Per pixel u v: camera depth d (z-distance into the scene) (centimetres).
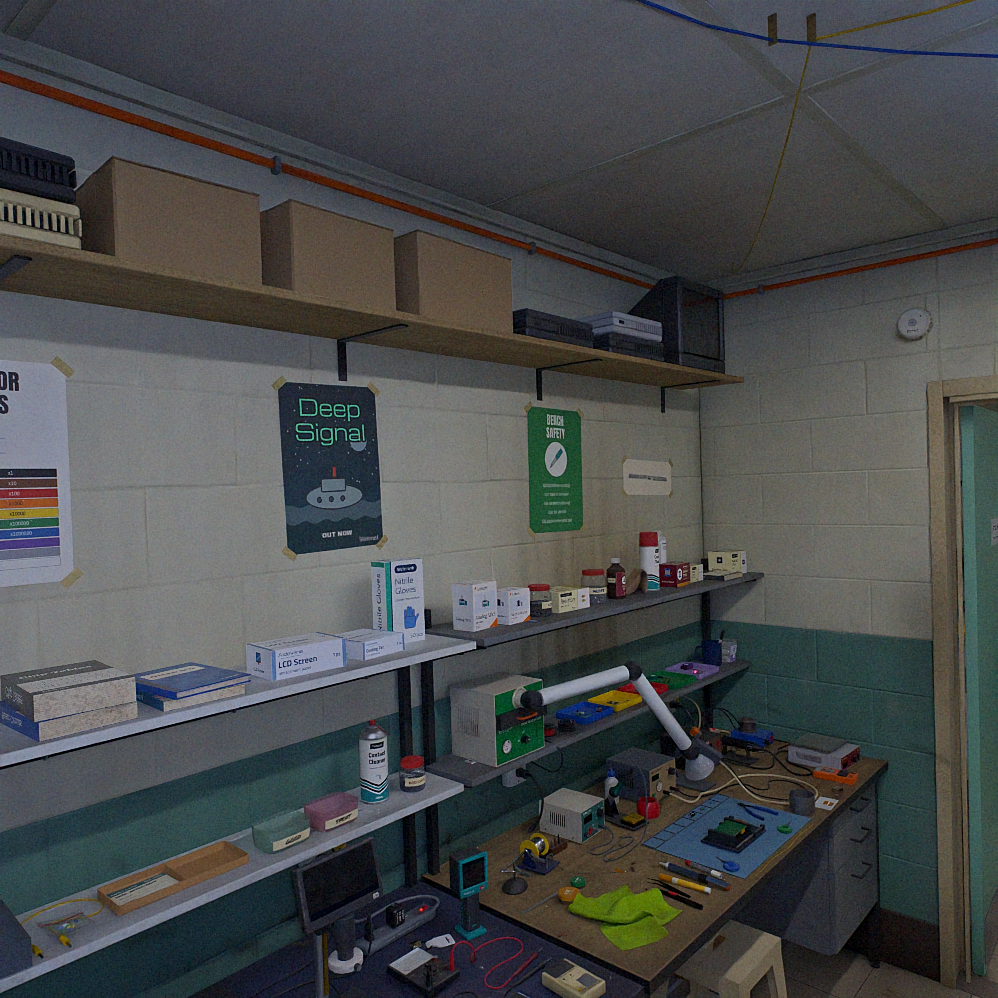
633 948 171.4
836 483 288.7
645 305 272.9
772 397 303.9
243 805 170.0
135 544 153.5
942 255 262.6
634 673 218.4
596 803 227.7
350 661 168.7
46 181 120.8
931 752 270.4
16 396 138.3
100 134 149.5
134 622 153.1
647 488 293.9
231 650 168.2
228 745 167.5
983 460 283.3
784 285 296.9
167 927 157.3
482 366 227.7
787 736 304.7
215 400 166.2
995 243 250.6
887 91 166.3
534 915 185.9
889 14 138.7
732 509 316.8
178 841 159.2
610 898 191.3
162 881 145.9
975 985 268.8
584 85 159.8
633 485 286.6
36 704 118.7
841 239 268.3
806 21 140.0
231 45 141.7
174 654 159.0
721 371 283.4
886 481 277.0
